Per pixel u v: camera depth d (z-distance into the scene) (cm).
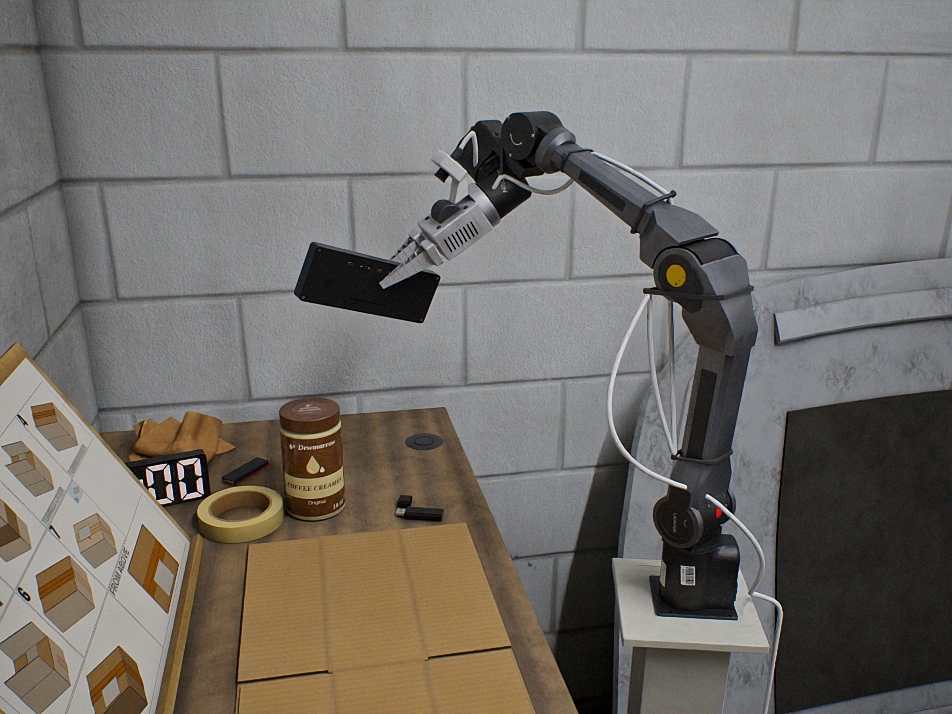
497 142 104.1
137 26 129.8
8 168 110.3
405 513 114.0
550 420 168.3
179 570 98.8
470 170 107.4
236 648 89.4
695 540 93.7
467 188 103.9
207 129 136.9
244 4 131.8
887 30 154.7
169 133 136.0
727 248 89.5
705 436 91.2
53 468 86.1
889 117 160.7
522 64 143.5
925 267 170.4
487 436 166.7
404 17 137.2
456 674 84.8
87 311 142.9
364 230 147.7
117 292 143.0
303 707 80.4
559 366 164.6
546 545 178.4
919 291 169.7
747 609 100.0
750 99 153.8
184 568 100.2
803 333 163.1
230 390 152.8
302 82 137.4
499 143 104.0
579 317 161.9
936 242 172.4
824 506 170.8
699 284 85.4
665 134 152.9
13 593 69.5
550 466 172.0
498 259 154.6
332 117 140.2
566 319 161.5
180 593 95.6
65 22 127.7
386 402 159.8
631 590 103.4
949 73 160.1
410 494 121.0
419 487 122.9
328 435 110.5
